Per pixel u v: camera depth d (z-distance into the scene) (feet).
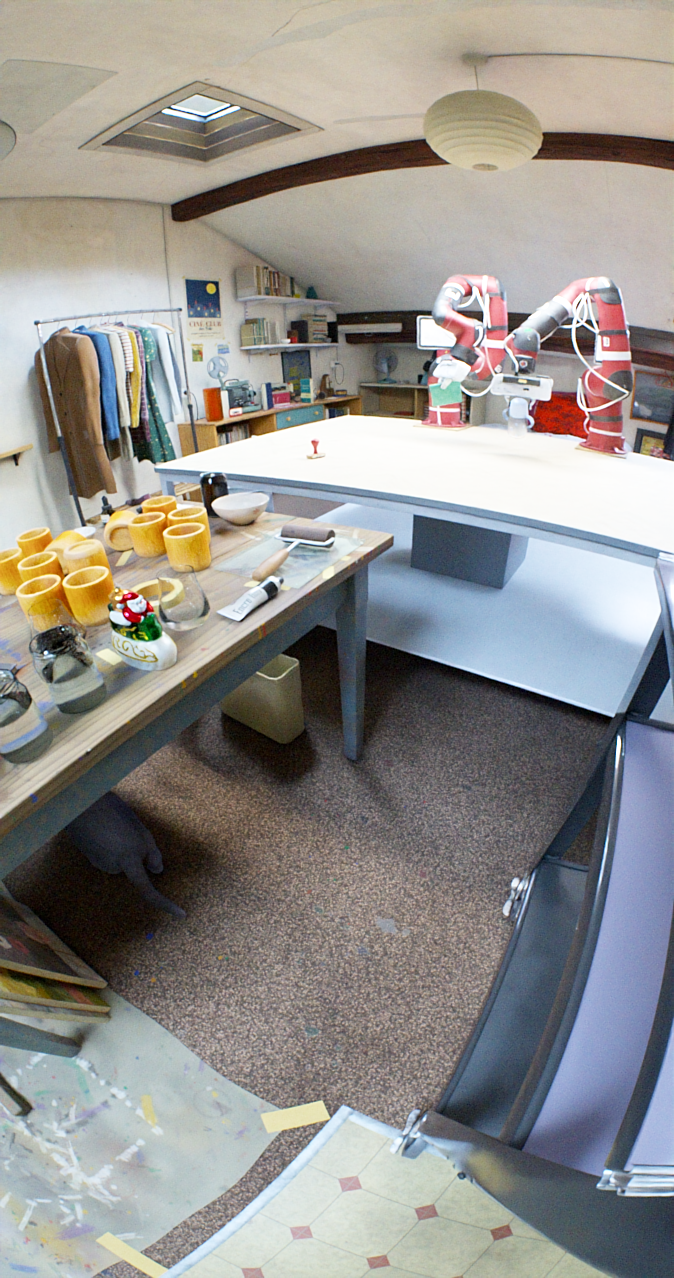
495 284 4.919
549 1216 0.318
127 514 3.299
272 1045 2.482
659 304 7.423
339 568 2.903
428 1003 2.719
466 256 7.986
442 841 3.890
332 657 6.135
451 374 4.948
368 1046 2.469
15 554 2.891
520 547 6.192
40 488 7.939
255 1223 1.267
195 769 4.650
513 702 5.310
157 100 2.543
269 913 3.382
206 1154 1.729
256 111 3.223
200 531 2.815
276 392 11.585
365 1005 2.736
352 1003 2.753
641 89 1.576
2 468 7.119
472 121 2.281
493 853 3.749
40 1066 2.114
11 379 6.471
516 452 5.338
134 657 2.069
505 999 2.231
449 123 2.385
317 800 4.317
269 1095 2.157
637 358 9.676
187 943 3.141
